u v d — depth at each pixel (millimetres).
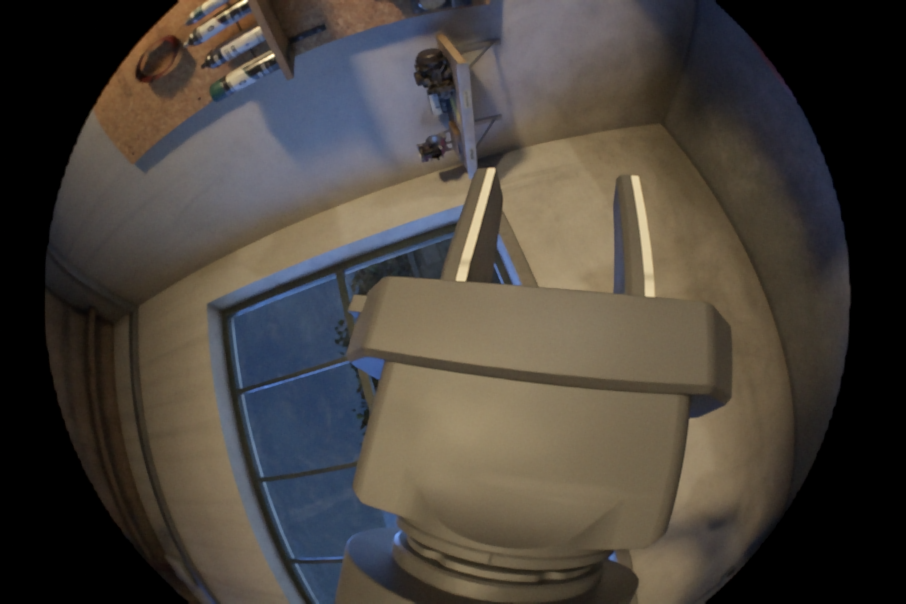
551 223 1298
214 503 1045
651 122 1423
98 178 644
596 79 1112
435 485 76
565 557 57
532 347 83
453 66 808
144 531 861
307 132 1021
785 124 578
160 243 1138
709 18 599
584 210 1303
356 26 690
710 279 1151
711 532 797
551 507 67
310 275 1469
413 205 1385
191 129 780
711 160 1189
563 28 859
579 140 1426
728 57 691
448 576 60
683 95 1151
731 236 1198
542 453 73
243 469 1172
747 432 920
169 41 391
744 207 1083
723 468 896
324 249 1363
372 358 96
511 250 1244
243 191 1135
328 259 1411
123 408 1225
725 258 1170
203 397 1208
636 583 57
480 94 1097
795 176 665
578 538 59
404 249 1469
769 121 680
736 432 934
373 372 118
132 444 1150
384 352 93
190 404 1202
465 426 81
